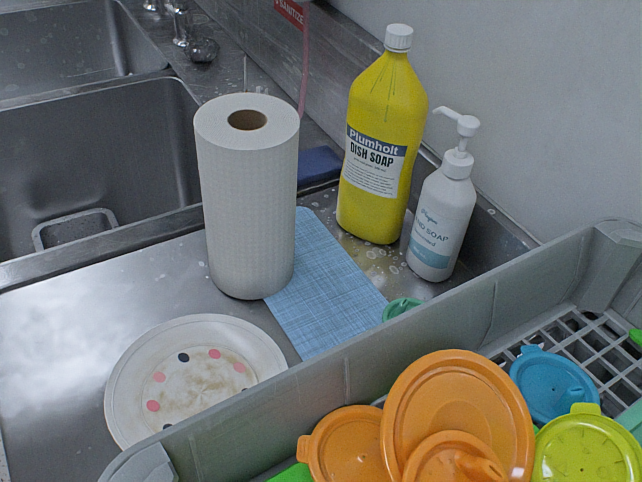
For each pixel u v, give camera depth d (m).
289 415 0.373
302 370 0.365
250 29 1.138
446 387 0.372
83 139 1.102
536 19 0.584
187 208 0.839
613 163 0.560
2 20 1.272
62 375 0.628
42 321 0.678
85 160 1.132
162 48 1.191
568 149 0.601
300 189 0.886
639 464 0.339
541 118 0.619
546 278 0.495
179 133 1.194
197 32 1.255
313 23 0.917
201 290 0.728
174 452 0.329
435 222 0.695
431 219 0.698
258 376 0.639
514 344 0.510
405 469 0.337
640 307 0.526
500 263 0.723
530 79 0.615
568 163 0.607
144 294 0.717
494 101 0.671
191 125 1.127
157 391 0.618
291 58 1.023
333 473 0.366
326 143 0.980
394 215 0.766
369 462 0.374
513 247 0.693
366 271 0.770
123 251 0.776
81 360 0.643
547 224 0.660
